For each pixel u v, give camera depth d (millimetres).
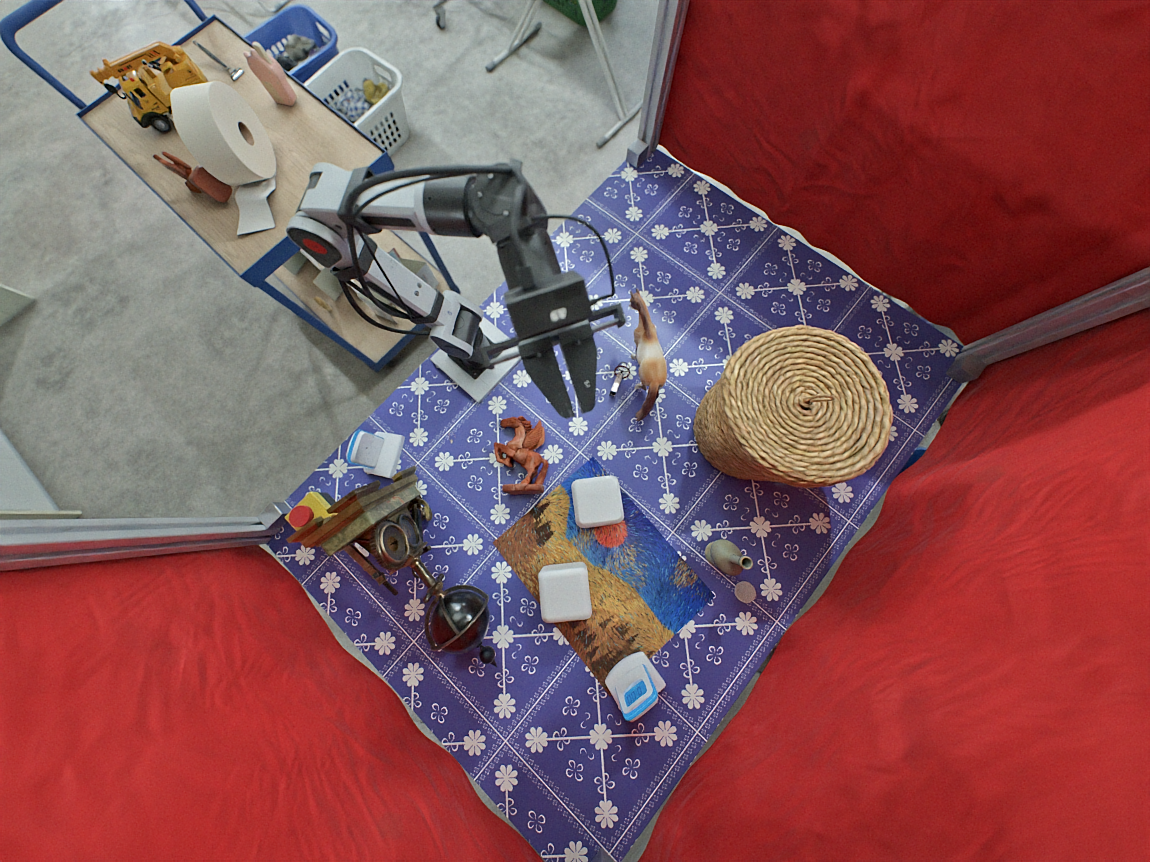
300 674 618
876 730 462
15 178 2100
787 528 753
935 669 459
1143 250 551
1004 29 492
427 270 1545
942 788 374
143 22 2332
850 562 714
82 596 467
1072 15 453
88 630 444
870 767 441
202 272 1917
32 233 2012
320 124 1067
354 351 1435
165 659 486
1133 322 570
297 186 1022
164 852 349
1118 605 364
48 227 2017
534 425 820
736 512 764
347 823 485
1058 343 667
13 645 388
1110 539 410
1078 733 328
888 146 658
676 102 856
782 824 480
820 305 855
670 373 834
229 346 1819
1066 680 360
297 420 1722
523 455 767
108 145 1074
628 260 900
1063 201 571
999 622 441
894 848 376
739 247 896
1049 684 368
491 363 392
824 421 582
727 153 868
